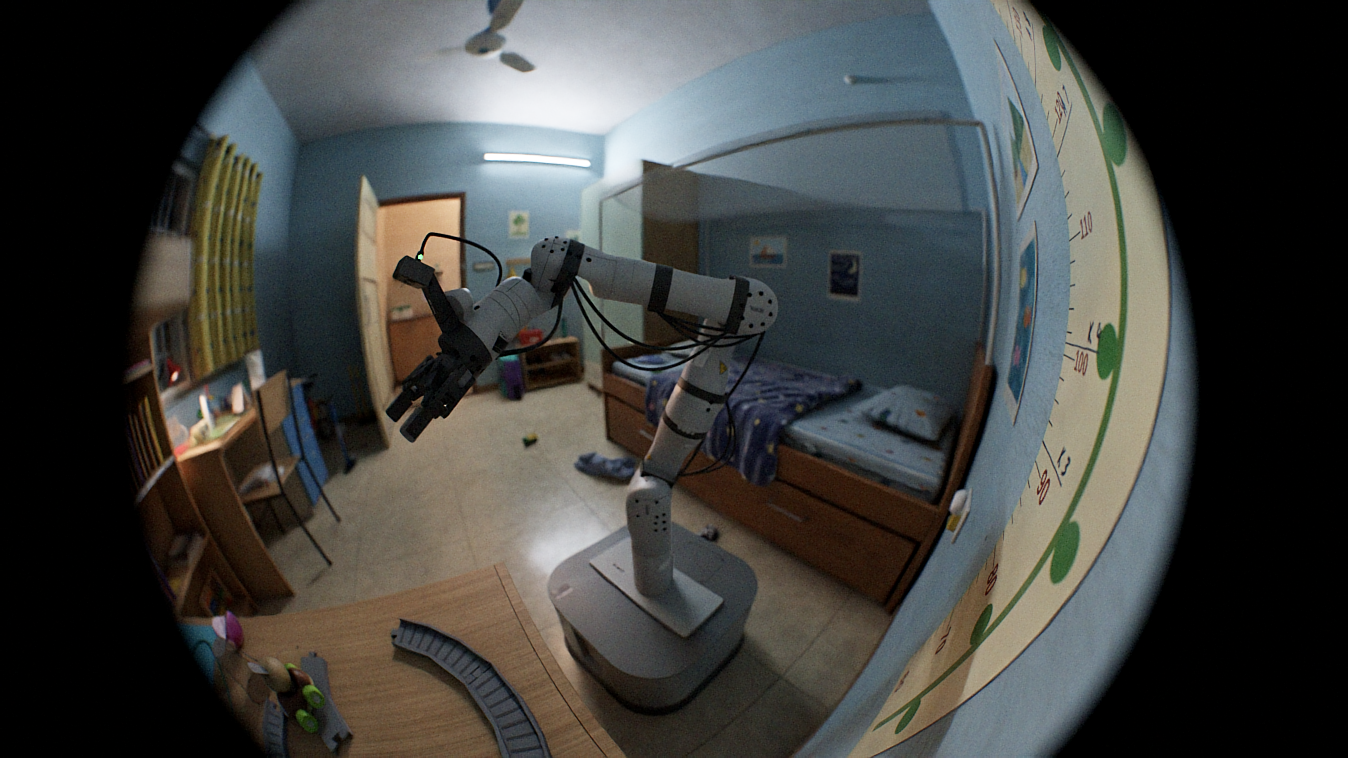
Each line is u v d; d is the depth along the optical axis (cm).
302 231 151.1
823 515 102.2
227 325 63.8
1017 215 29.2
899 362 148.0
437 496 149.5
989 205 83.9
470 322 35.8
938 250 115.8
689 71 184.7
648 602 69.9
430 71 121.6
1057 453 11.5
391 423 219.2
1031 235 21.9
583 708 24.6
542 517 143.6
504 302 38.7
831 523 99.8
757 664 74.2
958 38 25.3
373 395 180.2
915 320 135.9
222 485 37.2
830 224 160.6
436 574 99.9
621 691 59.3
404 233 321.8
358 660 20.6
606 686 66.6
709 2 98.3
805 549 110.0
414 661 24.8
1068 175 6.5
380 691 18.1
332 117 107.9
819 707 55.5
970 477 57.4
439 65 119.1
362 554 97.2
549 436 226.7
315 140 120.7
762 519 125.8
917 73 79.5
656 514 63.4
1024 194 21.6
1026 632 6.0
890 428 106.2
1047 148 8.7
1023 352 28.3
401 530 119.1
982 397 55.9
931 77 74.7
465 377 32.3
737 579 77.2
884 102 104.7
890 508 81.2
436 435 220.2
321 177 144.7
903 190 119.9
